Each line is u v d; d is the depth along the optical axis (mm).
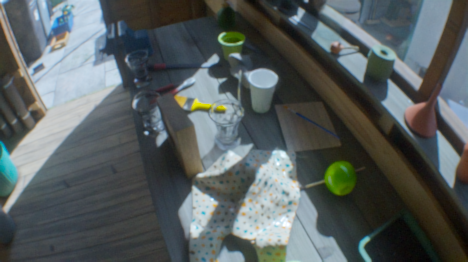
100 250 1318
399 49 2831
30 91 1842
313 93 869
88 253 1293
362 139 711
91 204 1523
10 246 1208
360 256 493
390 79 588
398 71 570
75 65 2619
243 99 849
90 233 1385
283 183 616
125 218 1476
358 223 563
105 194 1581
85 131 1949
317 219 578
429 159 427
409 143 632
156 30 1181
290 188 615
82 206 1507
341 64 626
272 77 770
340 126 771
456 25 361
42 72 2587
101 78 2420
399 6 2988
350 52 662
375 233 487
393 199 597
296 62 937
